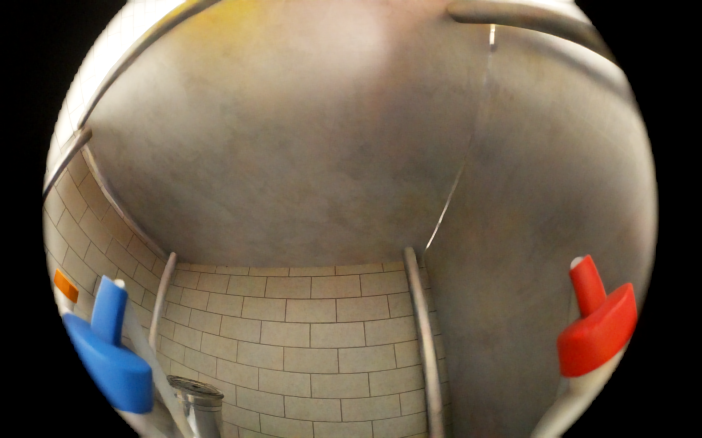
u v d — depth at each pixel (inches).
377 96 9.73
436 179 14.49
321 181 14.14
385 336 18.10
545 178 5.84
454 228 15.60
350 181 14.31
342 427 11.00
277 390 13.68
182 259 22.75
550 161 5.35
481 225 11.66
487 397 7.00
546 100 4.53
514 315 7.49
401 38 7.10
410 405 12.37
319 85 9.08
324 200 15.58
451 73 8.38
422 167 13.60
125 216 13.36
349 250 21.36
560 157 4.69
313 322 19.40
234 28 5.65
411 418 11.21
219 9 4.38
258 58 7.38
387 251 22.05
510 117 7.39
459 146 12.21
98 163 7.68
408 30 6.71
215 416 5.91
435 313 19.33
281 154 12.18
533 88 5.03
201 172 12.32
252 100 9.18
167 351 13.68
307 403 12.93
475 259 12.36
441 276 18.17
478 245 12.03
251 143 11.28
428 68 8.32
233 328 18.16
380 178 14.23
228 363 15.00
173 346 14.54
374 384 14.49
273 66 7.90
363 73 8.69
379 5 5.67
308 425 11.00
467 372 10.64
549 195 5.69
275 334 18.22
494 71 7.28
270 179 13.63
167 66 5.75
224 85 8.09
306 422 11.26
